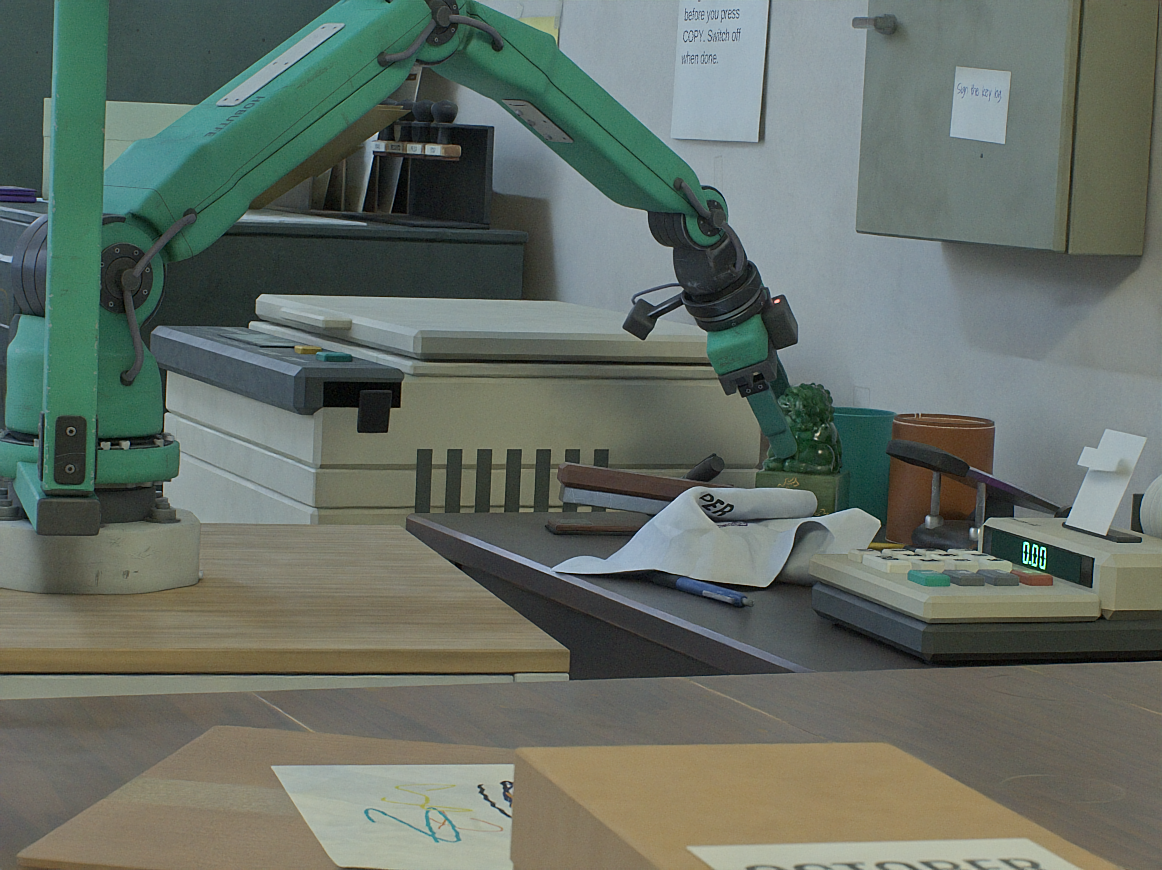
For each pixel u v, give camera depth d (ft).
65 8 6.064
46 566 6.715
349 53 7.192
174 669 6.115
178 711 4.869
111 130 12.344
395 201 12.837
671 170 7.970
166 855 3.870
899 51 8.630
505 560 7.835
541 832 3.012
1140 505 6.993
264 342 9.677
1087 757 4.851
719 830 2.784
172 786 4.270
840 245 9.561
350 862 3.869
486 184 11.654
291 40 7.359
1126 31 7.879
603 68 11.290
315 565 7.354
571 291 11.564
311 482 8.908
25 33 13.095
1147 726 5.143
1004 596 6.423
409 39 7.307
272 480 9.261
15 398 6.850
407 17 7.296
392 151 12.089
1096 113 7.870
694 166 10.556
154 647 6.112
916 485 8.219
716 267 8.157
